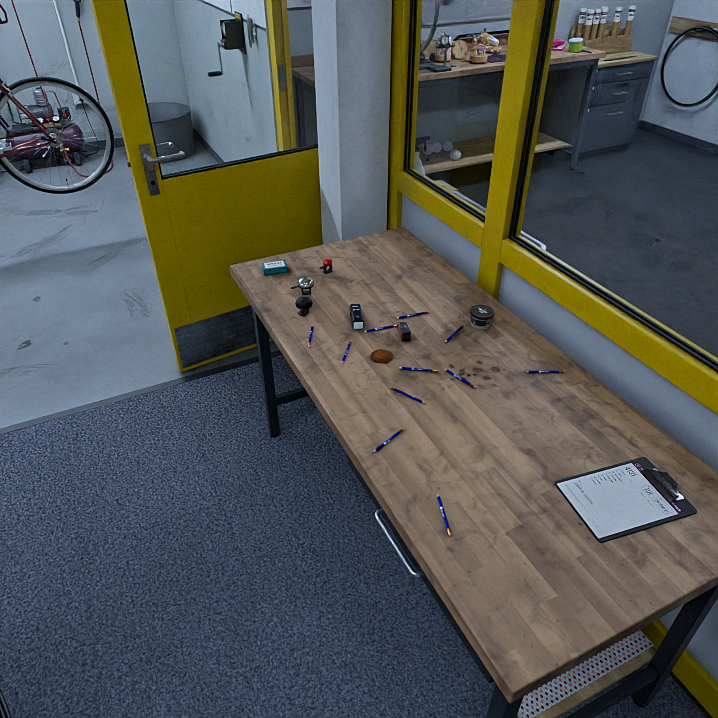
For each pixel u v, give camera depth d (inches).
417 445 55.49
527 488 51.34
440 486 51.59
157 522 87.29
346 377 63.49
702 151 212.86
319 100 93.97
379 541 84.41
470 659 71.20
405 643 72.80
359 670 70.29
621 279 141.87
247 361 117.60
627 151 213.48
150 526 86.74
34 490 92.24
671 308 131.69
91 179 149.91
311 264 83.30
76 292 139.08
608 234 160.91
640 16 206.01
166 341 123.27
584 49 180.65
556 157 209.10
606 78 191.00
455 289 77.65
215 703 67.52
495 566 45.37
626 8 201.75
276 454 97.84
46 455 98.07
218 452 98.30
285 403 107.76
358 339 68.97
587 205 176.21
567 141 202.47
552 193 183.59
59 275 145.50
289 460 96.77
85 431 102.45
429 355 66.44
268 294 77.03
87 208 177.31
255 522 87.16
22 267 148.85
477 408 59.46
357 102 89.41
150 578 80.07
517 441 55.80
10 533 85.97
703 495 50.60
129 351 120.62
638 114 205.46
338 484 92.71
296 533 85.59
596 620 41.91
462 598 43.31
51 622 75.28
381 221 102.91
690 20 204.69
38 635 73.95
